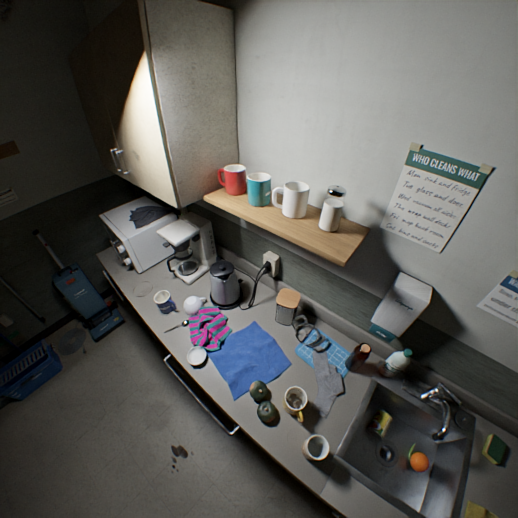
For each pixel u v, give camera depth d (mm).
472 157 398
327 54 471
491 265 473
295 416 731
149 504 990
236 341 956
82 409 1350
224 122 728
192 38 494
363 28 391
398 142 488
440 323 655
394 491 648
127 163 865
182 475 1135
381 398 863
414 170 495
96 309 1787
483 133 362
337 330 1010
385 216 609
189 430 1346
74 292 1559
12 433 1113
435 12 297
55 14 872
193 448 1263
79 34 1036
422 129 438
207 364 870
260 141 759
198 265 1274
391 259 669
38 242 1444
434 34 321
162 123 565
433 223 527
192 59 528
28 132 1102
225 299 1045
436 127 417
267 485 1125
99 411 1362
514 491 469
